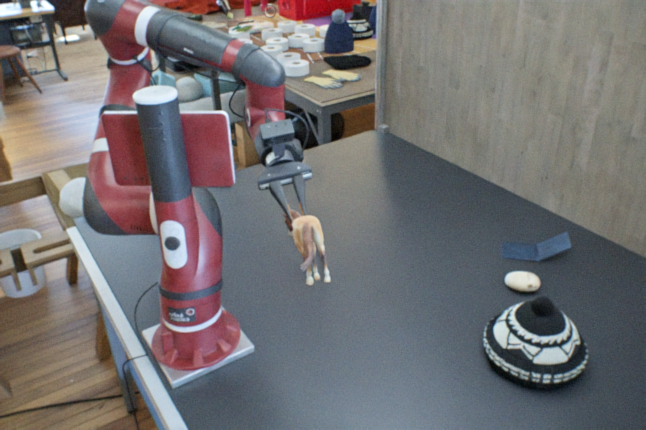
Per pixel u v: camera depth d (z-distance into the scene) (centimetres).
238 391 127.2
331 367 132.4
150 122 109.3
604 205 171.3
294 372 131.4
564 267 162.0
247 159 425.2
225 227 186.7
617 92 158.1
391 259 168.2
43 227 364.1
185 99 490.5
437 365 131.8
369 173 216.4
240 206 198.2
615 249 168.6
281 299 154.1
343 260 168.6
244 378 130.4
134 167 120.4
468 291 154.3
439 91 216.5
